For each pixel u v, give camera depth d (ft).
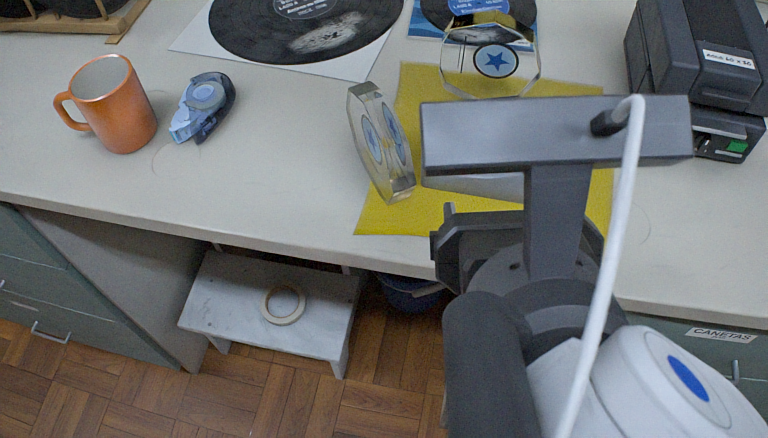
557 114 0.735
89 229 2.833
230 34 2.395
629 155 0.549
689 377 0.611
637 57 2.058
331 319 3.904
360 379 4.472
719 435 0.527
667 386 0.543
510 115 0.740
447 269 1.212
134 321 3.455
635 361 0.574
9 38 2.516
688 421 0.522
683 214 1.825
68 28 2.448
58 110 1.882
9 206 2.243
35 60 2.389
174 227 1.863
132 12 2.539
